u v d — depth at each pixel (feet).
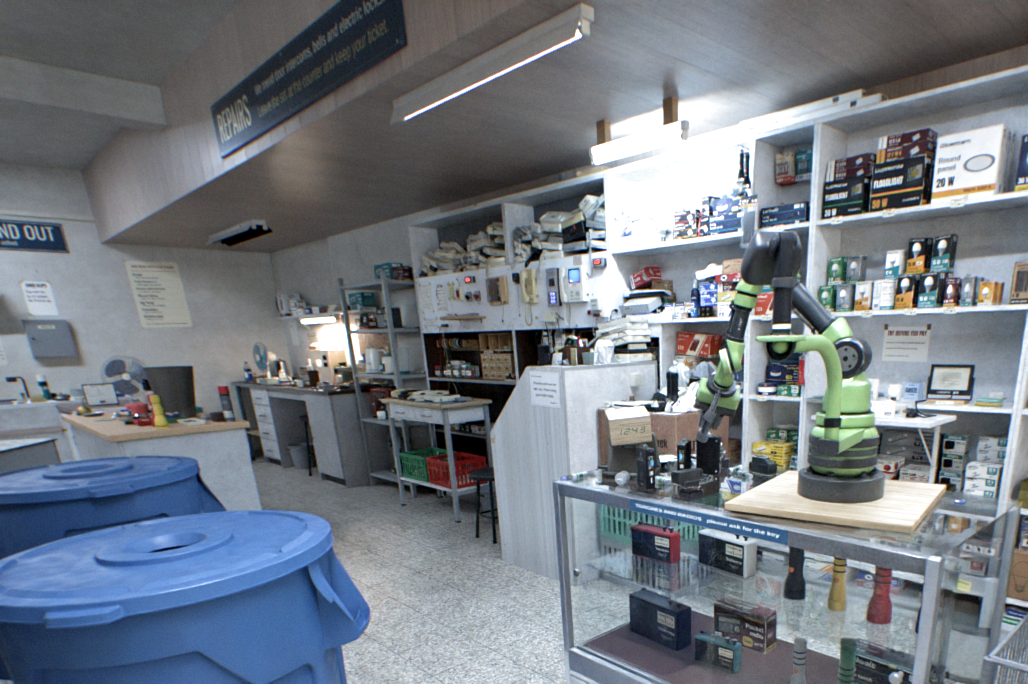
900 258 9.127
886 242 9.607
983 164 8.001
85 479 7.698
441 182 14.280
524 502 12.206
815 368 10.281
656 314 11.865
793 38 7.626
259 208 16.560
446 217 15.500
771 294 10.320
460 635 9.996
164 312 22.979
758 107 9.965
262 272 24.874
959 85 7.846
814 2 6.798
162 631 4.234
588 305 13.006
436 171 13.331
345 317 18.707
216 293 23.961
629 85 8.956
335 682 5.608
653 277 12.390
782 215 9.886
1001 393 8.746
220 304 24.118
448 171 13.355
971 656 8.948
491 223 15.584
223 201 15.641
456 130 10.712
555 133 11.010
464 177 13.885
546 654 9.328
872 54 8.128
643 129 10.906
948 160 8.240
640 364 11.844
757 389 11.137
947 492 9.230
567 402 10.799
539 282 13.814
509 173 13.643
